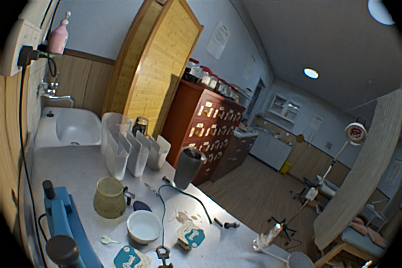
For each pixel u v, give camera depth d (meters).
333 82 2.048
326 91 2.659
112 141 0.358
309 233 1.487
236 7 1.342
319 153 3.332
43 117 0.432
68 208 0.170
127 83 0.778
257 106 3.983
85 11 0.449
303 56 1.958
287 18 1.271
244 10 1.491
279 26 1.539
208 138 1.422
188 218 0.377
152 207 0.361
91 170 0.360
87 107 0.789
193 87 1.033
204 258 0.262
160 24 0.561
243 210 1.712
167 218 0.347
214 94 1.104
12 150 0.105
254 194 2.199
